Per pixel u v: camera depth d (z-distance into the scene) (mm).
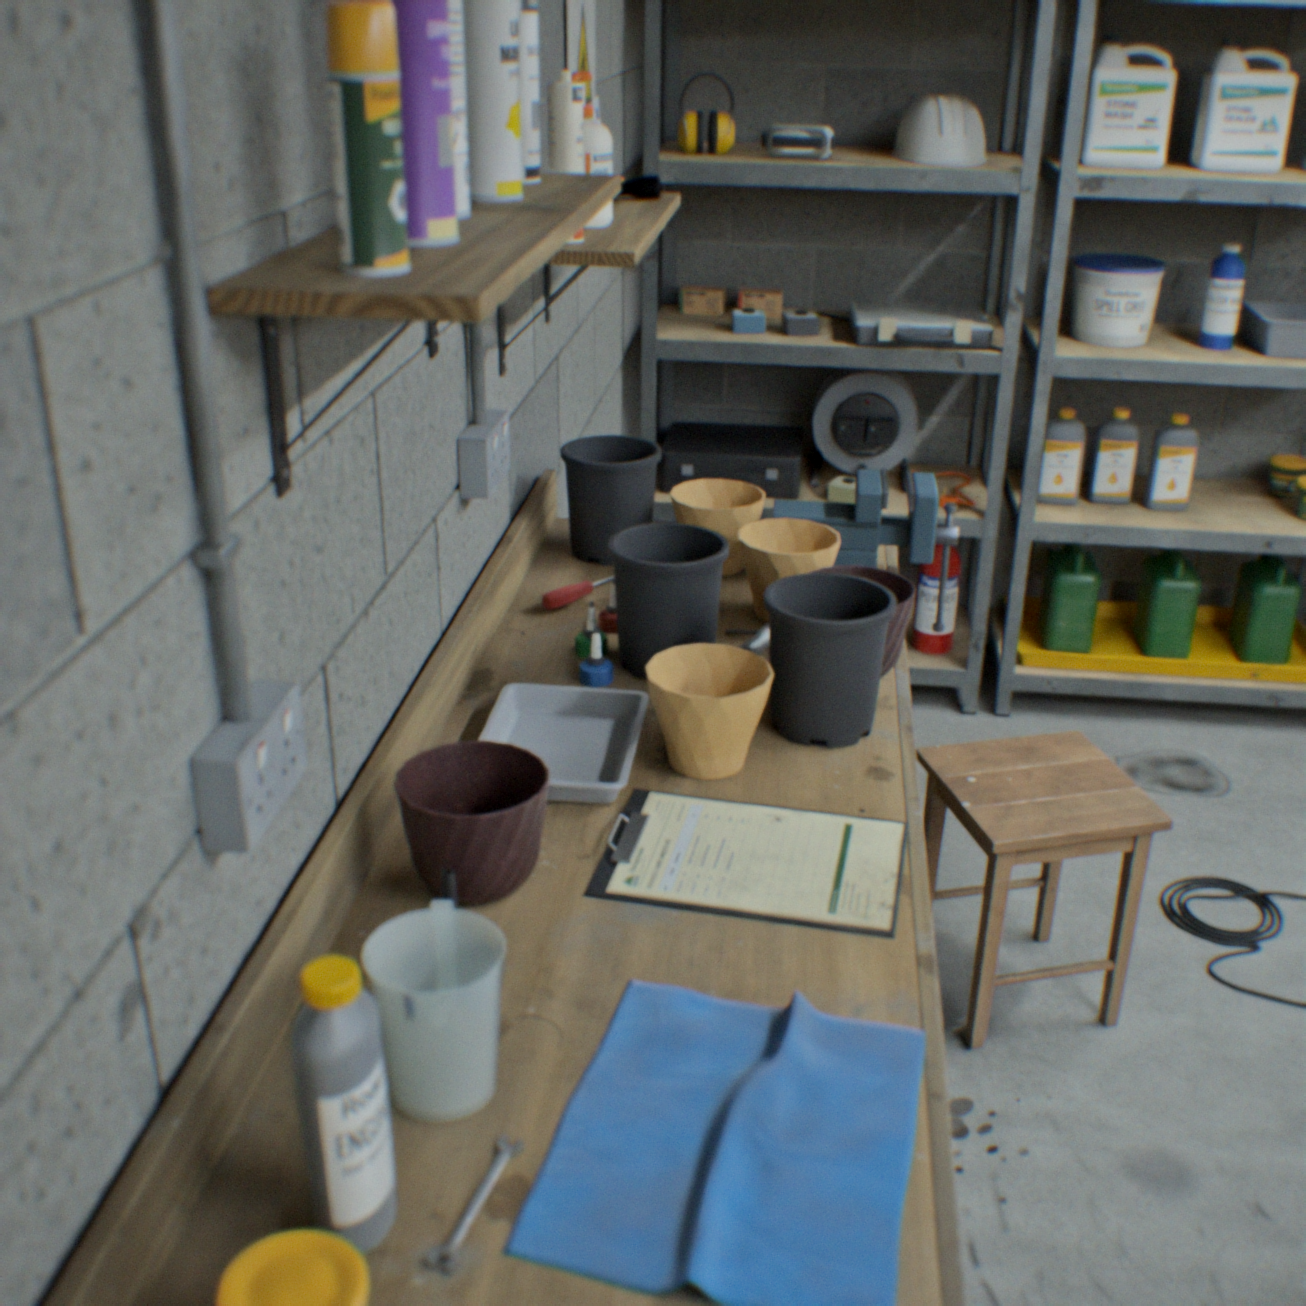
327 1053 1010
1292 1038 2675
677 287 3931
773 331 3626
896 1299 1066
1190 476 3660
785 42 3642
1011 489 3844
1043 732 3770
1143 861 2547
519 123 1564
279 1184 1160
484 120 1538
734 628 2173
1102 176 3258
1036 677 3789
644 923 1492
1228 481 3937
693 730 1713
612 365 3422
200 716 1172
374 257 1166
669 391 4036
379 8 1096
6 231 846
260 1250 974
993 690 3990
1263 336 3469
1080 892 3105
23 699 909
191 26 1073
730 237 3867
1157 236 3735
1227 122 3325
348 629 1564
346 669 1546
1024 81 3569
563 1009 1366
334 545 1482
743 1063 1298
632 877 1560
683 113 3419
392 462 1670
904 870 1587
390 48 1113
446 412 1902
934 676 3821
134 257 1010
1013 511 3746
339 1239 985
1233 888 3109
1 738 876
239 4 1157
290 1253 976
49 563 921
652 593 1940
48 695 929
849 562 2317
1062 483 3699
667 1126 1225
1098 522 3616
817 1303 1060
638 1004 1372
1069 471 3683
